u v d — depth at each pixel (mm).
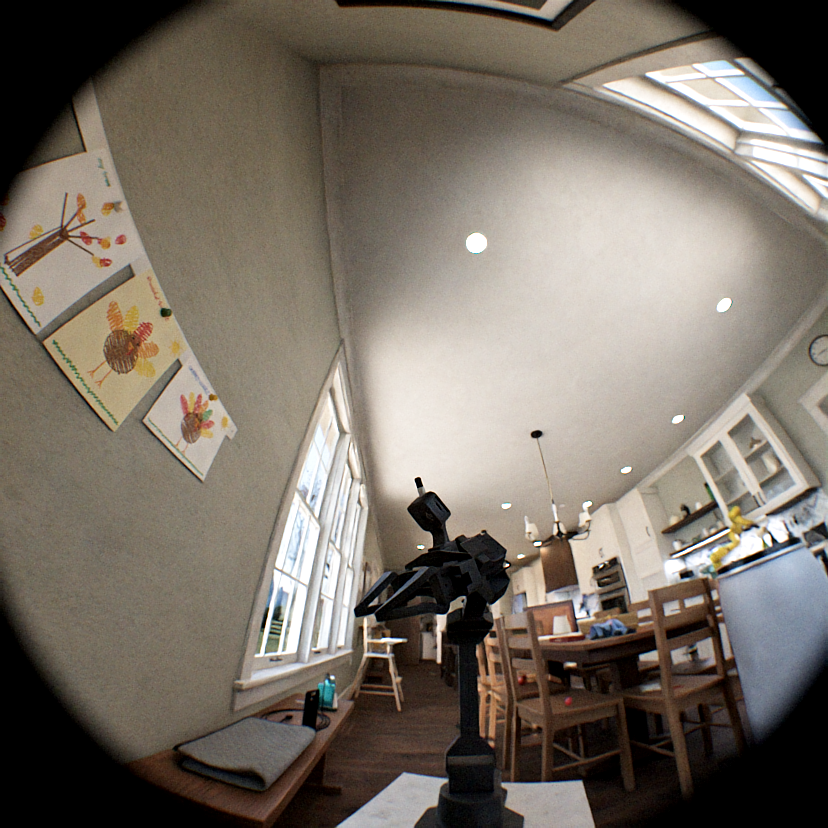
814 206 805
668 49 326
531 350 2260
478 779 343
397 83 1006
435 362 2380
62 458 303
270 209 883
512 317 2044
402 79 989
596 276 1757
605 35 389
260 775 340
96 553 351
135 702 339
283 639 1300
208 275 648
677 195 1279
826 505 1416
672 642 896
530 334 2147
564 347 2222
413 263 1765
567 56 575
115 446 418
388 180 1387
